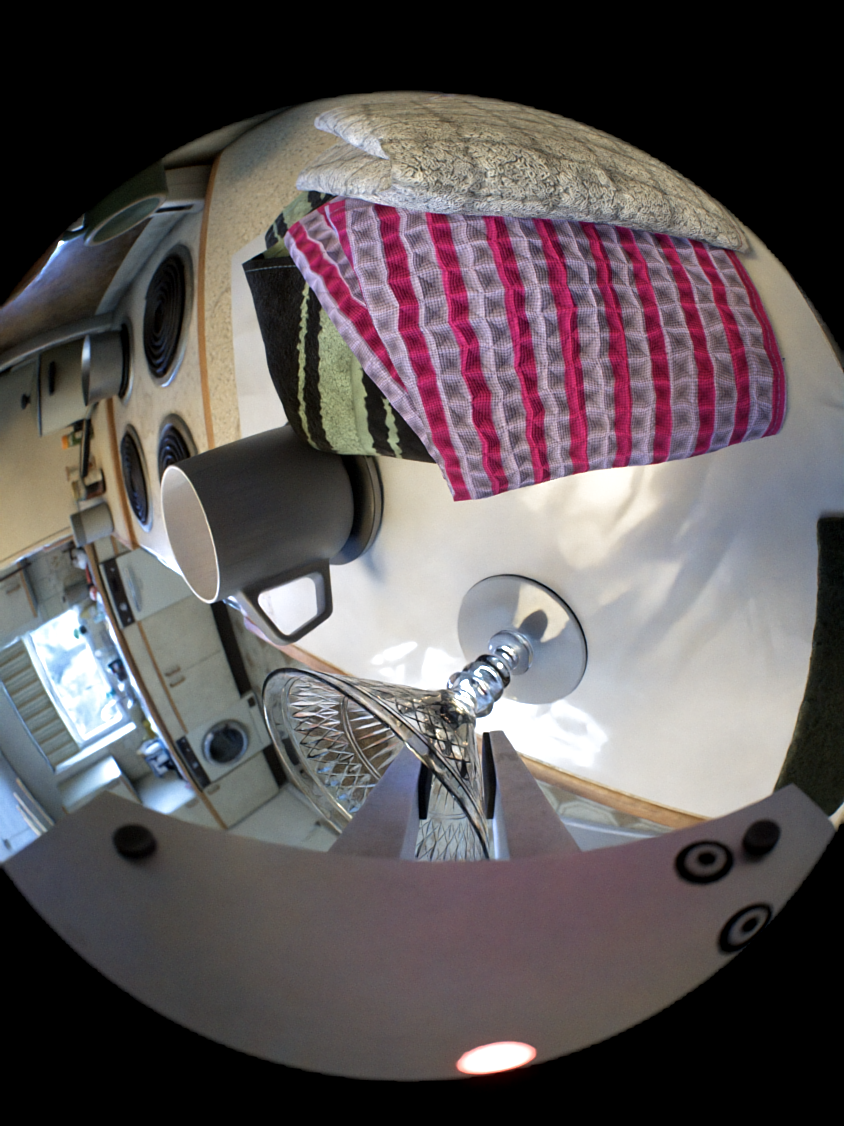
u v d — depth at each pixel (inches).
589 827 55.47
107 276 14.01
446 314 4.25
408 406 5.63
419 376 4.86
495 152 2.05
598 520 6.48
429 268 3.92
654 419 4.46
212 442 13.91
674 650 6.27
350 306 4.83
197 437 15.95
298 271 5.69
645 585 6.30
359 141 2.49
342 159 3.50
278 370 6.98
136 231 10.31
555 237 3.38
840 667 3.52
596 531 6.58
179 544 9.11
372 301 4.33
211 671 112.15
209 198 8.88
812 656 4.03
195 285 12.31
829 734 3.73
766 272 2.28
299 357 6.63
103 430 27.76
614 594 6.76
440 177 2.33
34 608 72.39
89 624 96.62
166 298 13.59
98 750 101.81
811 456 3.42
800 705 4.36
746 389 3.43
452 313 4.22
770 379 3.11
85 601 94.58
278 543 8.04
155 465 21.02
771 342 2.83
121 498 28.88
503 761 4.00
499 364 4.58
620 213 2.51
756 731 5.36
